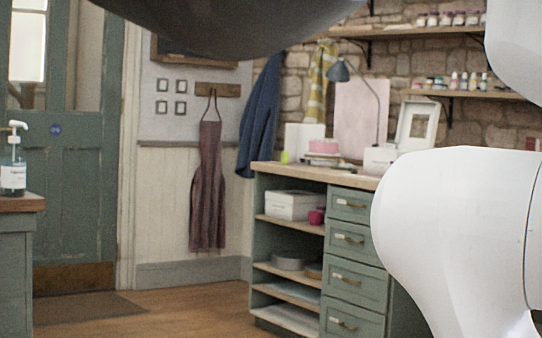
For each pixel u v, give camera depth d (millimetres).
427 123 3996
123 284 4773
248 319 4291
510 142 3576
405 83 4117
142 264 4797
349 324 3480
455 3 3820
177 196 4918
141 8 149
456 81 3575
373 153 3636
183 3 146
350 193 3462
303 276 3838
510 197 482
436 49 3936
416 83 3750
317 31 173
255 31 159
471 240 490
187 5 147
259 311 4103
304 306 3764
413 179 526
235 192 5191
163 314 4288
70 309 4215
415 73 4062
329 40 4463
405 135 3796
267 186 4120
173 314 4301
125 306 4360
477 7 3713
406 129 3798
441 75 3917
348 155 4256
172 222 4913
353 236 3457
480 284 491
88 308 4264
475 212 490
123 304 4399
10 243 2078
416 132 4062
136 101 4699
